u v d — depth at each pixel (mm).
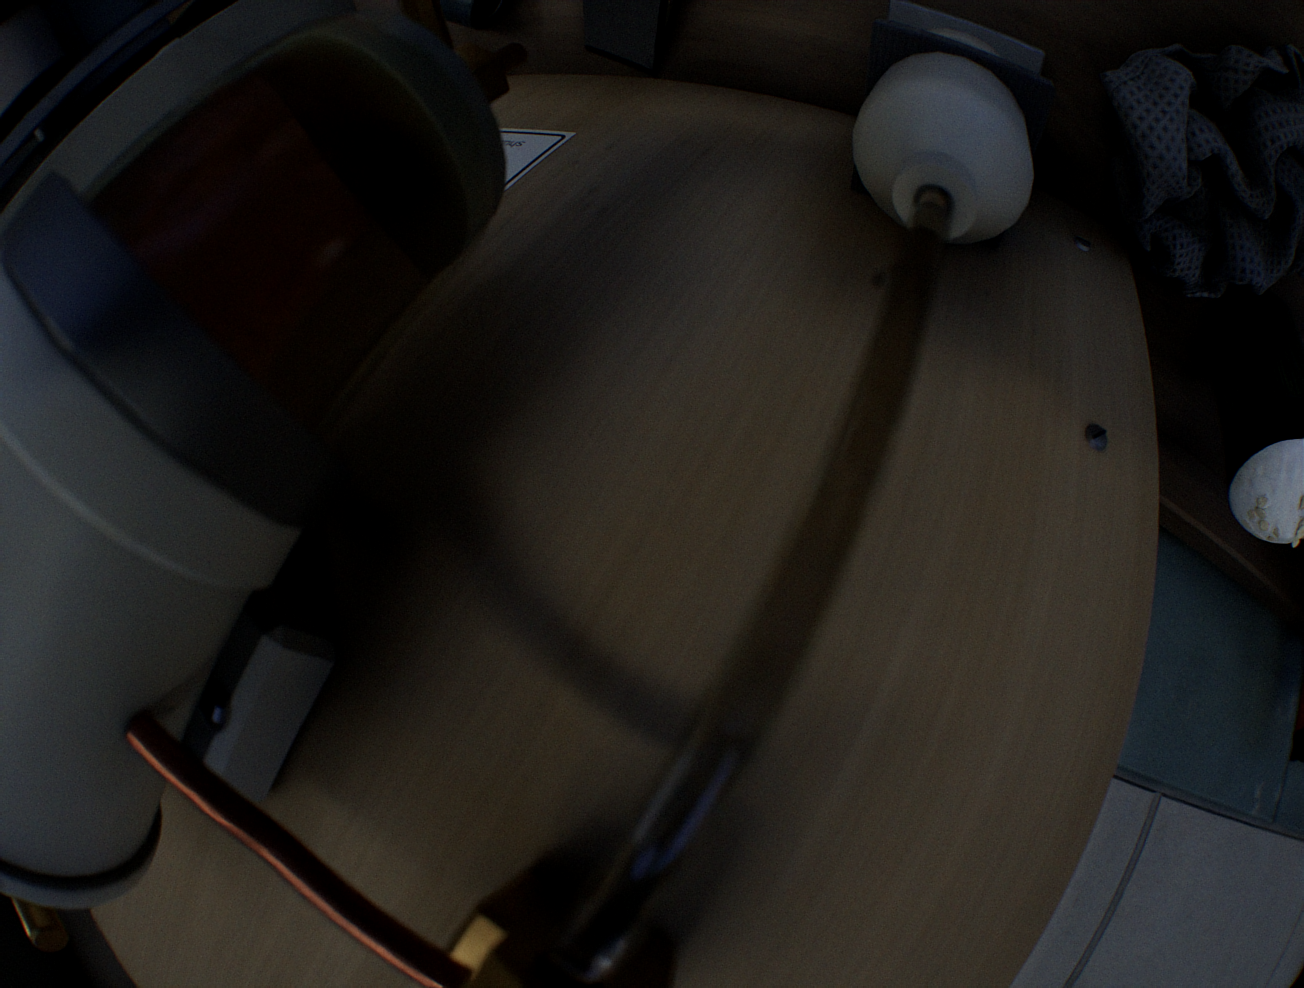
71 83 255
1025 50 111
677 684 112
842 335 148
